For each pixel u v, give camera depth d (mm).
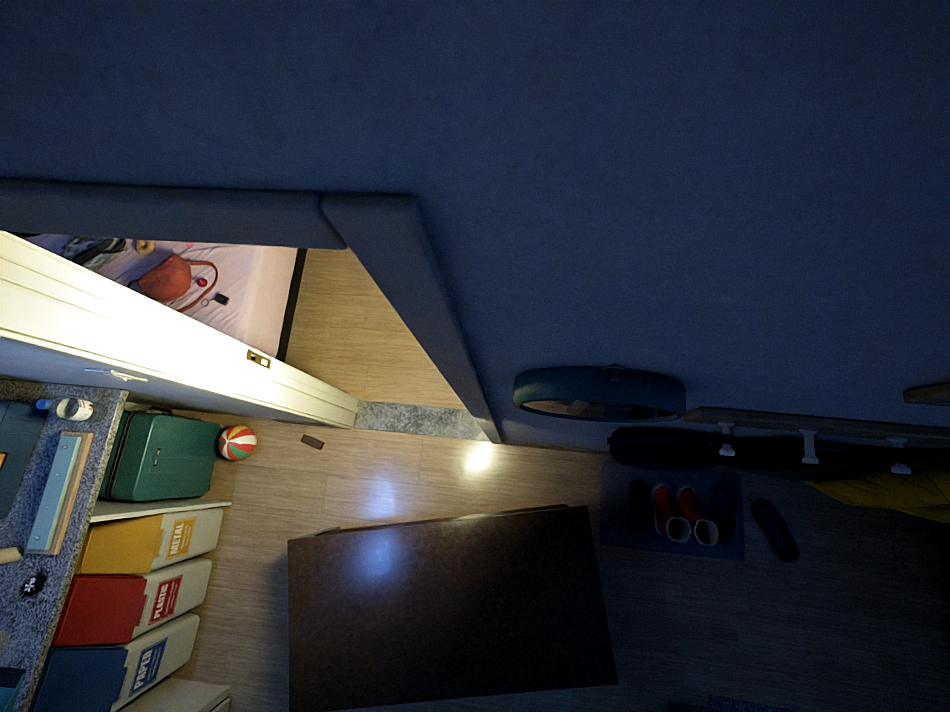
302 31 168
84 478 1584
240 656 2214
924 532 2076
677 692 2012
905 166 204
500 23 157
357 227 282
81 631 1813
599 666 1680
